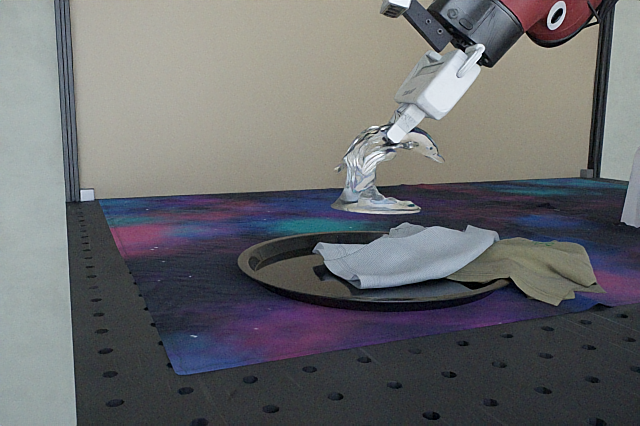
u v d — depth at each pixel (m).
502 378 0.473
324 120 1.565
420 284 0.710
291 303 0.648
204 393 0.443
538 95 1.830
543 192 1.561
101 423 0.399
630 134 2.134
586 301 0.649
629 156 2.149
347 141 1.601
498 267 0.722
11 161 1.373
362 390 0.450
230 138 1.474
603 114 1.907
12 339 1.433
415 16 0.700
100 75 1.336
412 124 0.700
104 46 1.330
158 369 0.483
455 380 0.469
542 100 1.839
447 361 0.504
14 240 1.401
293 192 1.511
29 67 1.358
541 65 1.816
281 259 0.821
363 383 0.462
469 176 1.775
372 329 0.573
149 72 1.376
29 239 1.414
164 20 1.371
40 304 1.446
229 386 0.454
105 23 1.324
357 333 0.563
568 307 0.644
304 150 1.556
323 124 1.566
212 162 1.466
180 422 0.402
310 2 1.501
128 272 0.765
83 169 1.353
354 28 1.558
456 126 1.730
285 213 1.206
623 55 2.063
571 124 1.900
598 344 0.544
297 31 1.499
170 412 0.415
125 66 1.354
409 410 0.421
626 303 0.660
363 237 0.925
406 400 0.435
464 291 0.684
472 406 0.428
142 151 1.397
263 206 1.289
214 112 1.449
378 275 0.694
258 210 1.238
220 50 1.432
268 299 0.660
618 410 0.424
